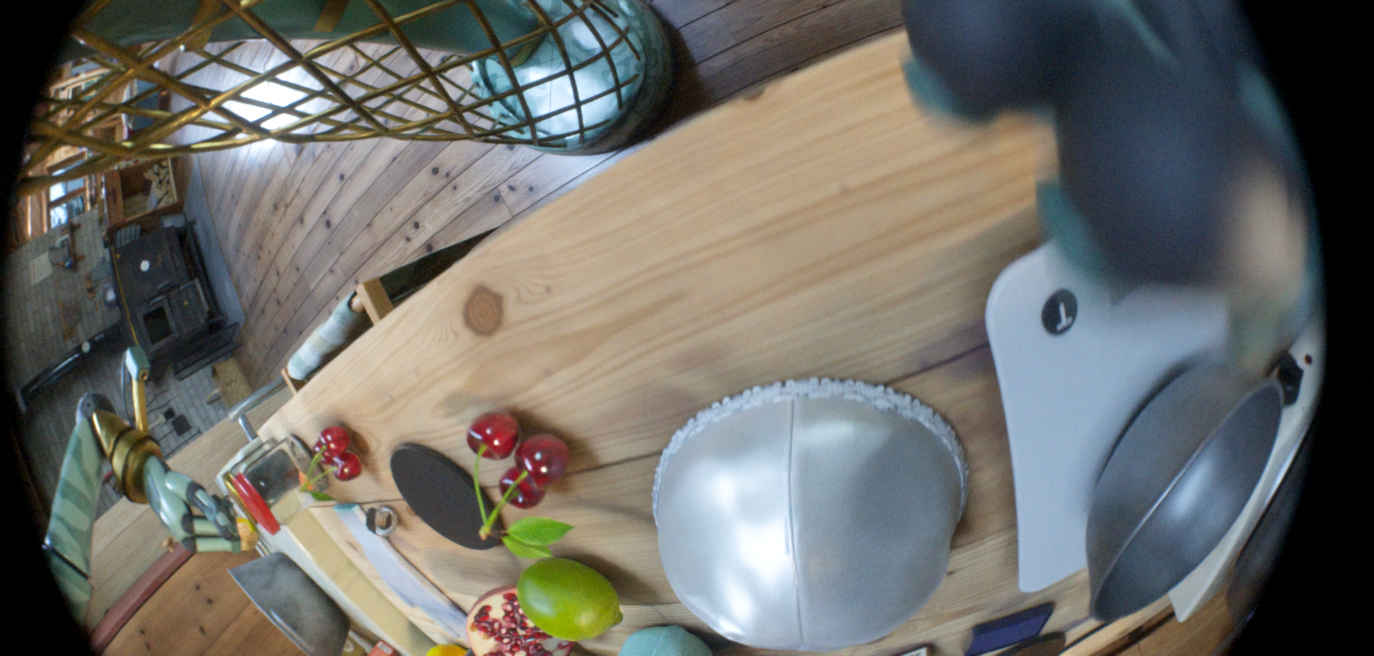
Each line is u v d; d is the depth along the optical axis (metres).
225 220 1.562
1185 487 0.094
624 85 0.667
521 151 1.010
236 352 2.018
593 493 0.233
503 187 1.058
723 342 0.179
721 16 0.782
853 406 0.161
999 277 0.125
